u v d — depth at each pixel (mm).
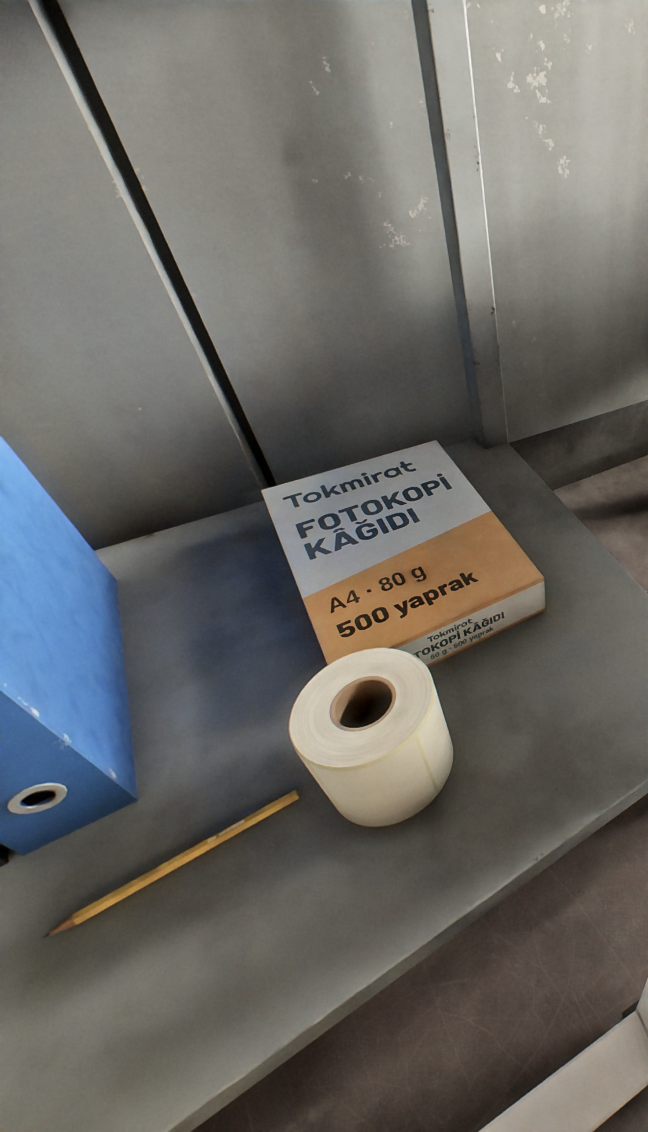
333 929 404
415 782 438
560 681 568
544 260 821
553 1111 340
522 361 896
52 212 510
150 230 569
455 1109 479
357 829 453
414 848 447
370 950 397
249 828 448
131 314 582
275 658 562
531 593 600
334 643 517
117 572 626
